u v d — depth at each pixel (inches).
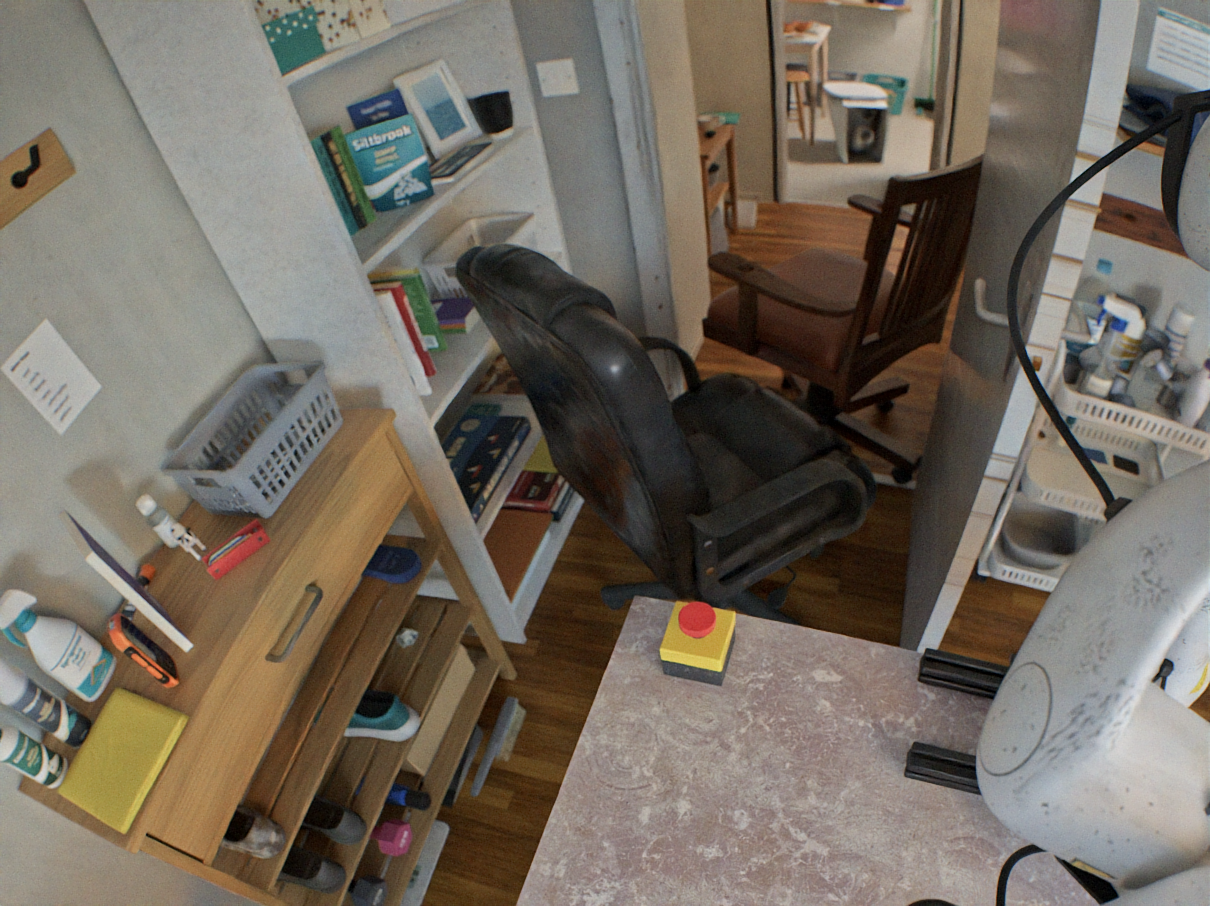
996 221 35.19
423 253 54.34
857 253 103.36
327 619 42.20
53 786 32.14
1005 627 66.28
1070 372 46.35
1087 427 56.29
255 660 36.73
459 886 63.19
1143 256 39.61
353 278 35.83
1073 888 23.88
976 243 42.78
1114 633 7.14
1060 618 8.22
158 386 36.01
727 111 100.71
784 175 111.00
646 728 29.79
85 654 33.00
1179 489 6.92
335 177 35.08
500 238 57.18
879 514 75.02
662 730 29.64
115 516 36.24
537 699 70.70
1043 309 26.18
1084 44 14.80
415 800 61.25
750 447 54.16
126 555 37.90
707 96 98.73
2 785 32.46
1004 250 33.13
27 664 32.78
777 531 49.98
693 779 28.46
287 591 37.86
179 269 33.77
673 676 30.63
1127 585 7.08
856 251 103.75
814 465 43.98
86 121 22.44
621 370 31.05
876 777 27.25
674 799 28.20
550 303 30.89
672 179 67.05
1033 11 19.87
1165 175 7.22
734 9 80.13
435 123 43.43
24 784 32.98
